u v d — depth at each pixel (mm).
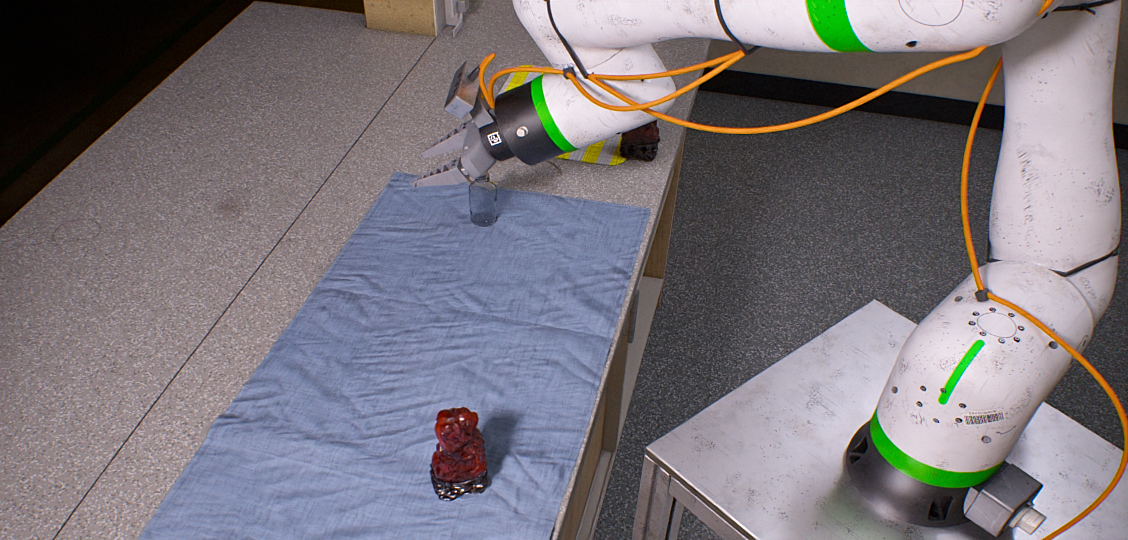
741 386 1145
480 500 1042
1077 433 1096
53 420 1118
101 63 3510
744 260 2716
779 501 1022
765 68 3302
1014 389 855
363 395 1154
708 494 1027
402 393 1157
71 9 3846
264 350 1209
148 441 1098
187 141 1561
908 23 714
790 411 1117
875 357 1185
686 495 1061
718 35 869
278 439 1090
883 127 3251
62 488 1046
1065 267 943
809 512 1012
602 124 1088
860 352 1191
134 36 3669
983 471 946
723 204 2913
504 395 1156
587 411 1139
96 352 1202
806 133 3216
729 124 3252
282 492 1047
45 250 1350
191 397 1149
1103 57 840
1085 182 899
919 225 2848
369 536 1007
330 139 1571
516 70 1049
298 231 1390
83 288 1291
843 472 1052
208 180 1480
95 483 1053
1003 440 906
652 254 2426
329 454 1077
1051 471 1055
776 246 2765
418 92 1687
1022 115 897
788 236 2800
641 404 2305
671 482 1073
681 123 939
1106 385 856
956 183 3012
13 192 2910
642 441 2220
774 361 2419
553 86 1089
